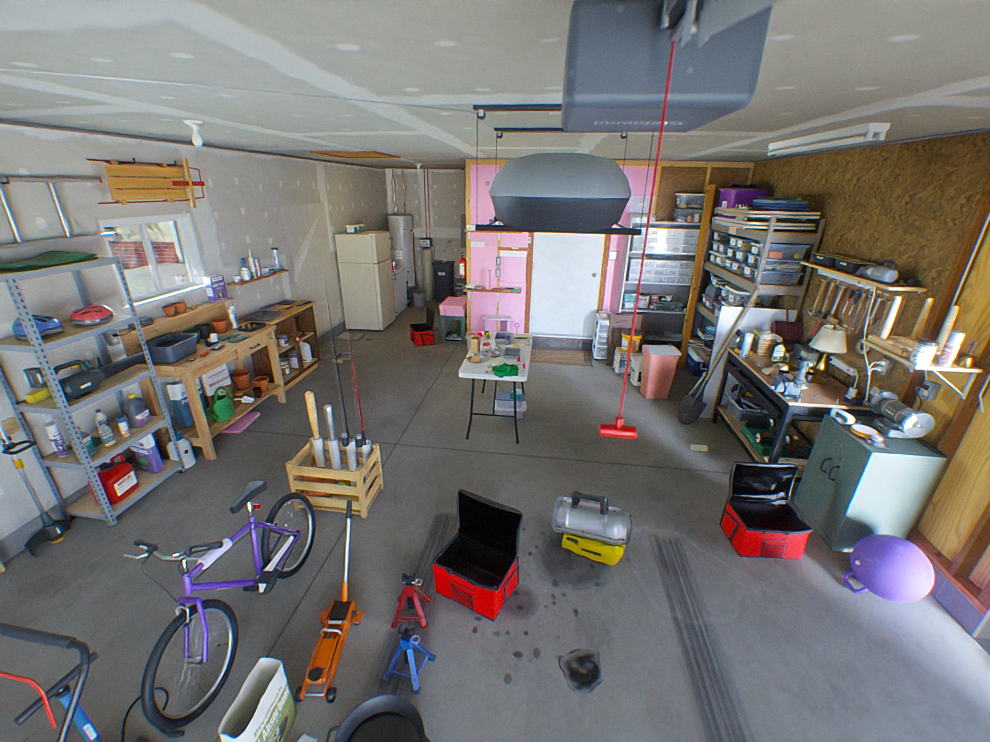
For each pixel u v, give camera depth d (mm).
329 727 1872
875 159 3218
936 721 1892
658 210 5575
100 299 3169
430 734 1856
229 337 4015
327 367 5705
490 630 2314
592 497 2689
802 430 3946
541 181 1904
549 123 2673
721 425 4406
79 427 2784
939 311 2617
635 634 2299
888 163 3087
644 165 5380
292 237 5559
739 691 2028
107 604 2403
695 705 1971
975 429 2424
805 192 4116
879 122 2311
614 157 5156
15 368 2658
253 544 2300
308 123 2768
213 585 2006
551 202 1914
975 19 949
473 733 1862
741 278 4347
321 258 6318
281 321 4782
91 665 2085
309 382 5257
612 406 4771
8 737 1784
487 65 1448
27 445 2505
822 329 3282
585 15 638
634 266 5557
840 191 3606
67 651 2144
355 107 2219
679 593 2540
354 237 6574
